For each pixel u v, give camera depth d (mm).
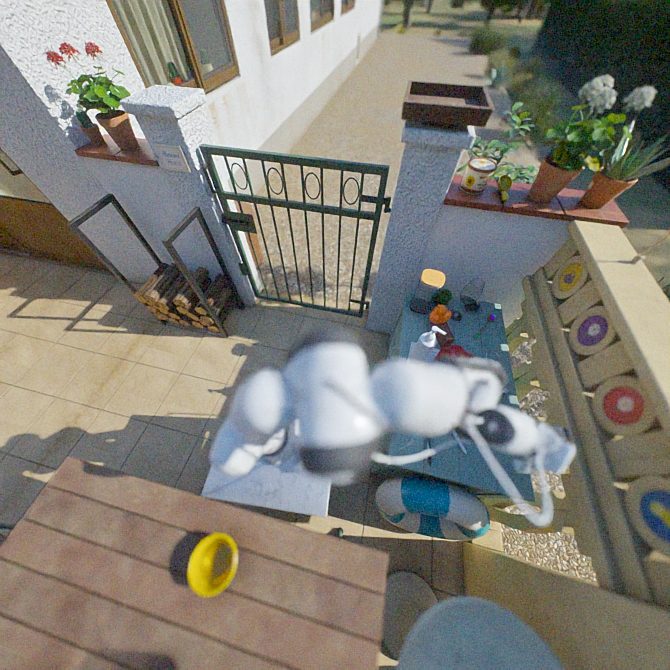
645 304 692
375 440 313
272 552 577
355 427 303
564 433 560
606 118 743
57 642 499
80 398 1526
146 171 1198
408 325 1191
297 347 367
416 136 824
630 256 804
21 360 1665
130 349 1718
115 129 1107
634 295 711
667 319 664
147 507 622
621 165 788
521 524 932
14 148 1273
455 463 867
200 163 1129
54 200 1512
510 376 1050
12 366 1640
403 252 1219
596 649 556
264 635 507
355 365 338
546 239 1024
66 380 1590
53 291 2006
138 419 1462
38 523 610
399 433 920
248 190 2676
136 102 940
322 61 4019
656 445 575
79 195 1431
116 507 631
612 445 668
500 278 1224
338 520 1207
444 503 869
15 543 582
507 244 1078
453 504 866
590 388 772
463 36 9240
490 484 833
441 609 582
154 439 1401
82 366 1645
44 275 2105
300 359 351
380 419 319
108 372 1622
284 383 355
